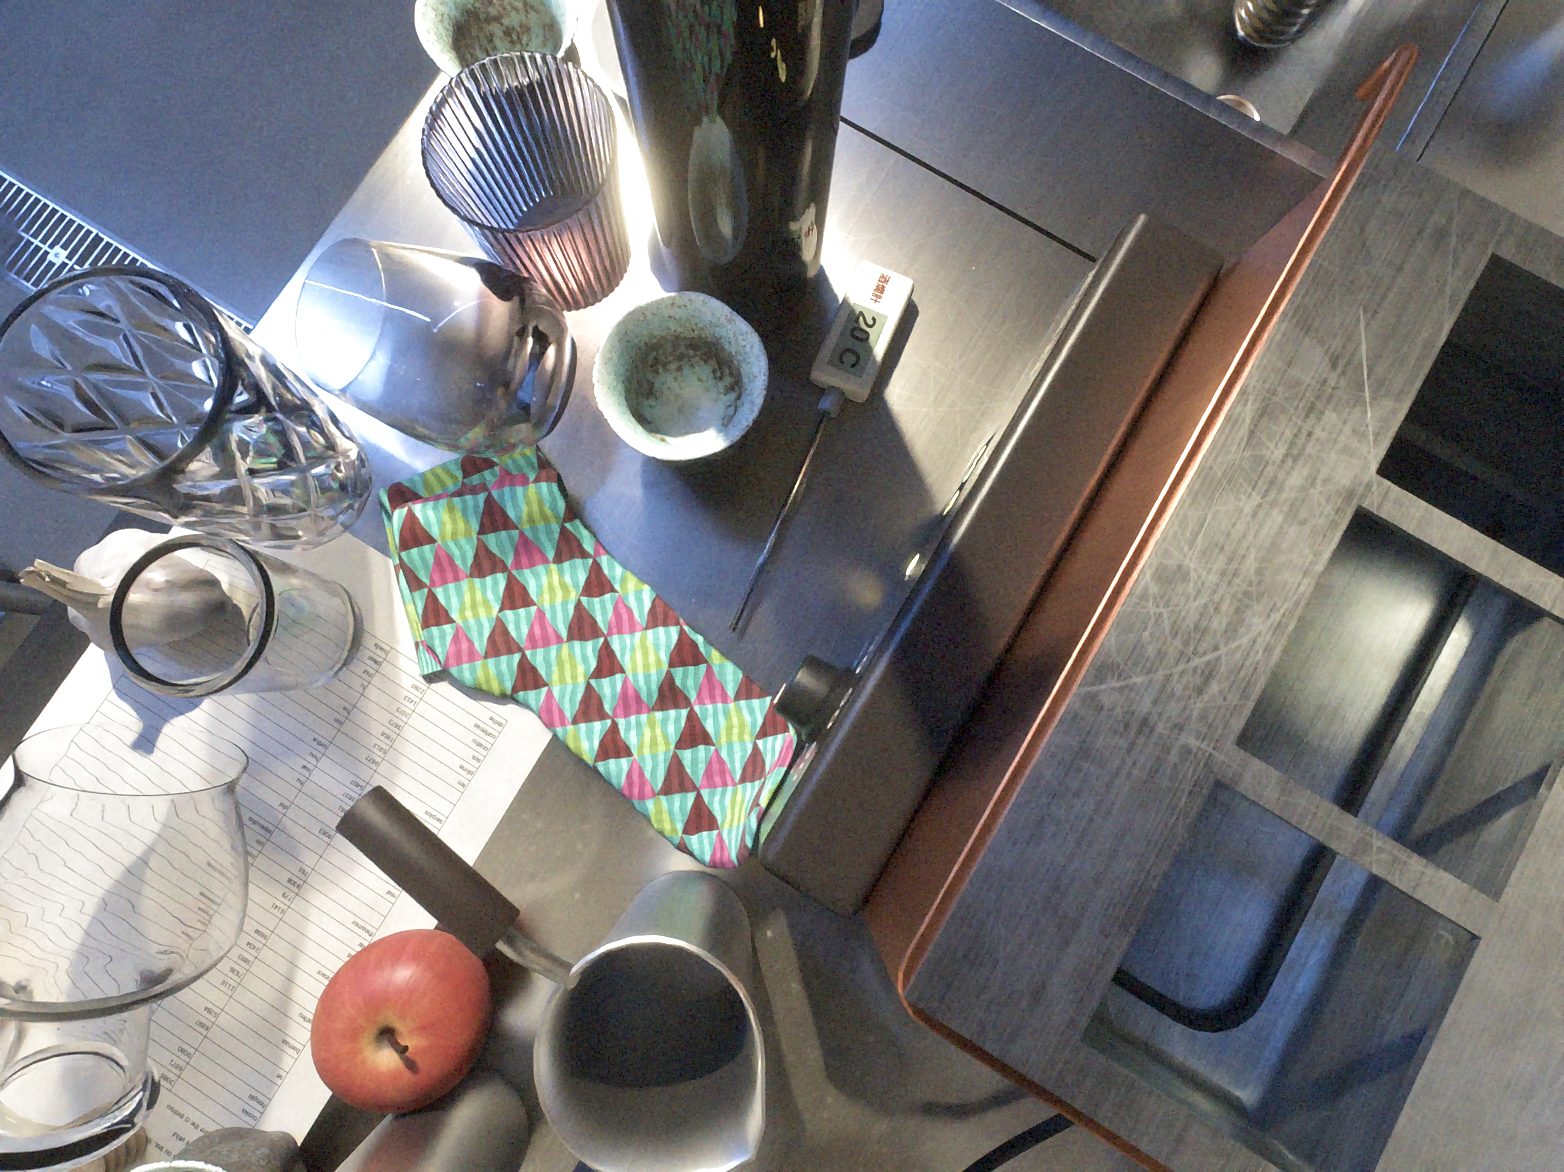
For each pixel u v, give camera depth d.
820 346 0.410
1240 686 0.221
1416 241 0.238
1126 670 0.222
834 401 0.394
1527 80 0.430
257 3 1.379
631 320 0.351
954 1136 0.362
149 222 1.326
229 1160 0.322
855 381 0.392
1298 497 0.228
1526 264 0.237
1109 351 0.305
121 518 0.397
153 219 1.327
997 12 0.435
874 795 0.283
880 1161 0.360
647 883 0.376
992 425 0.377
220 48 1.367
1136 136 0.425
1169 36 0.675
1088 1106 0.207
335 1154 0.360
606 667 0.383
